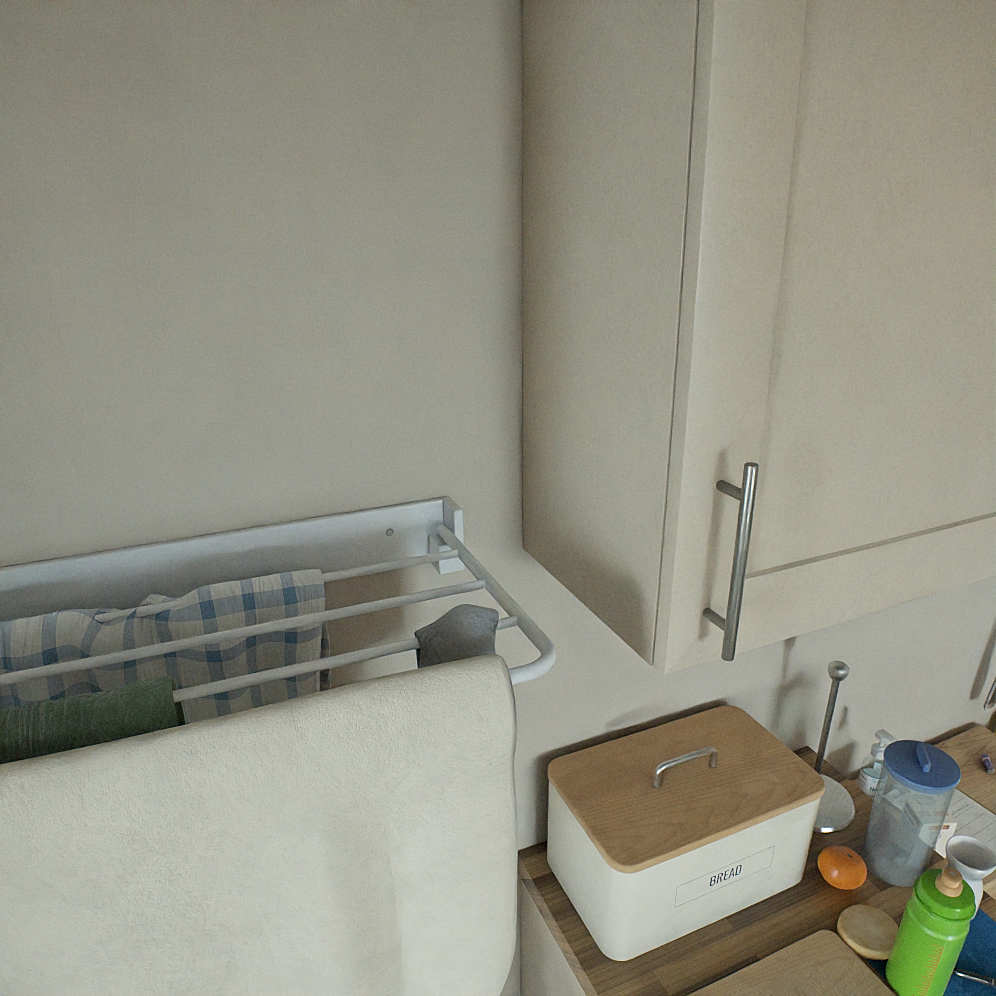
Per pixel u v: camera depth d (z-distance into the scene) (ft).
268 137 2.277
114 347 2.307
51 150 2.063
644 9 1.833
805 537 2.340
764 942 3.253
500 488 3.036
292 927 1.849
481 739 1.863
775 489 2.215
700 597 2.210
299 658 2.480
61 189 2.106
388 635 3.063
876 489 2.401
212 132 2.211
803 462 2.224
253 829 1.705
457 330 2.737
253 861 1.745
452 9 2.353
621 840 3.088
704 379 1.944
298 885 1.799
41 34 1.957
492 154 2.567
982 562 2.764
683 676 3.851
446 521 2.908
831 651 4.290
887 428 2.324
